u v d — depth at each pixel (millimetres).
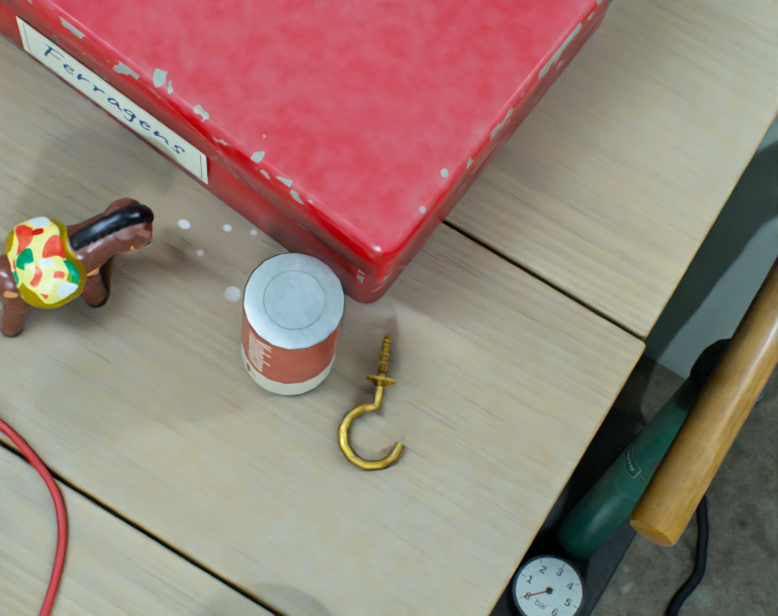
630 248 714
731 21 744
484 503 682
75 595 662
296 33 647
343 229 630
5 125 710
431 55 649
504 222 713
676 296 1487
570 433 692
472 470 685
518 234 712
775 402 1625
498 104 645
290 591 668
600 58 735
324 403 688
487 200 715
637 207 719
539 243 712
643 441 1233
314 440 684
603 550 1565
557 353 700
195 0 648
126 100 679
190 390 686
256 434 683
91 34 642
